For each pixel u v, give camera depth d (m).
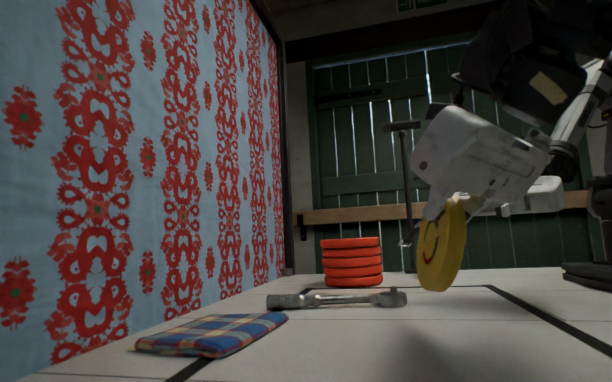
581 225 1.831
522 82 0.321
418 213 1.955
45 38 0.392
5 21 0.352
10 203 0.341
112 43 0.490
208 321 0.482
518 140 0.375
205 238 0.696
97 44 0.463
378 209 2.012
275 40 1.262
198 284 0.657
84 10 0.448
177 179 0.617
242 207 0.885
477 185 0.355
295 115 2.260
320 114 2.251
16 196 0.347
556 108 0.313
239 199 0.871
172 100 0.621
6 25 0.353
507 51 0.336
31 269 0.356
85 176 0.428
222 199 0.781
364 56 2.188
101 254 0.442
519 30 0.324
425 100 2.097
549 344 0.356
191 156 0.668
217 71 0.805
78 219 0.413
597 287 0.650
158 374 0.328
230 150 0.842
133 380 0.316
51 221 0.380
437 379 0.285
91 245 0.428
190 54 0.693
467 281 0.827
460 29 2.060
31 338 0.351
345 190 2.136
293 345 0.397
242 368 0.332
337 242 0.837
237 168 0.874
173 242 0.592
